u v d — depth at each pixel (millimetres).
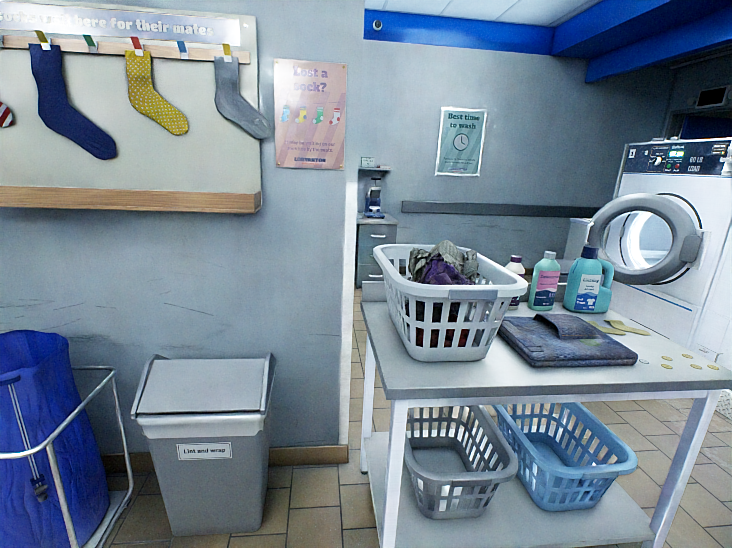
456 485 1088
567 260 3409
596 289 1391
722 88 3793
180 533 1320
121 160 1219
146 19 1114
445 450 1514
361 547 1321
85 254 1313
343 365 1549
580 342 1078
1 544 1074
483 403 973
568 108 4332
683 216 2317
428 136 4259
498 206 4566
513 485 1365
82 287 1345
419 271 1115
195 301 1405
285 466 1659
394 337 1154
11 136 1165
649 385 968
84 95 1154
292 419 1602
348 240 1397
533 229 4726
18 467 1059
